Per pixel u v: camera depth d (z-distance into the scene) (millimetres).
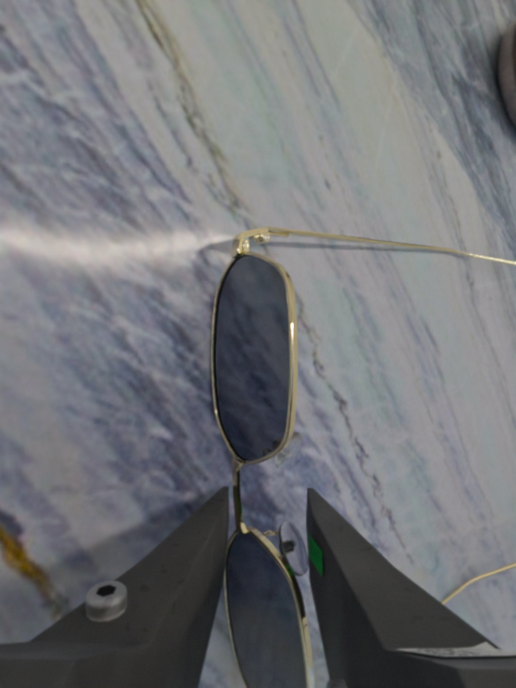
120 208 108
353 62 151
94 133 105
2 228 95
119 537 109
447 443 181
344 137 149
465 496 188
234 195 126
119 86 108
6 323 95
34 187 98
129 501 110
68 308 102
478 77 191
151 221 113
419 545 172
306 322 140
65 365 102
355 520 153
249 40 128
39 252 99
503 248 203
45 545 100
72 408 103
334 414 147
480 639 66
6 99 95
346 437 150
